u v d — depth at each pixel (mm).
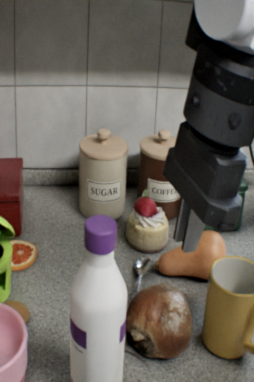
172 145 926
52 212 942
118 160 887
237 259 673
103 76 962
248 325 626
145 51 952
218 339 640
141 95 986
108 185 896
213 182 524
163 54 959
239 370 631
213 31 456
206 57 491
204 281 791
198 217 581
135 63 959
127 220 934
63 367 624
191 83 521
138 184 952
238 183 541
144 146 916
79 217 933
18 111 967
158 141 937
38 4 893
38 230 888
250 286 672
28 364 623
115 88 974
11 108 963
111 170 887
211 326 645
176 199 931
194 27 525
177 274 788
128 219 873
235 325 622
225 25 445
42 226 899
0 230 706
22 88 951
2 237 741
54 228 897
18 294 738
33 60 933
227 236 906
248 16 433
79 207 949
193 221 580
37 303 725
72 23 915
